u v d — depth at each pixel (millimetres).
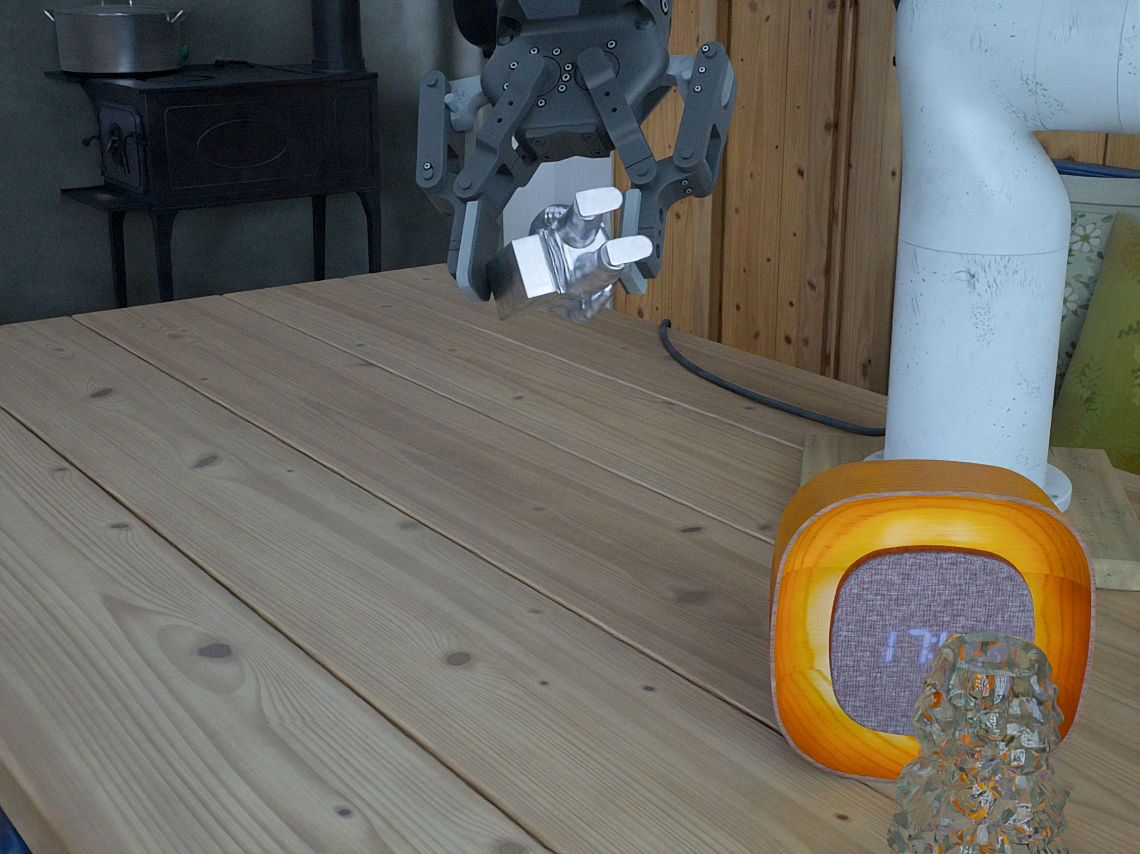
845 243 3206
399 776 657
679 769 662
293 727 697
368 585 847
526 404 1170
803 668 657
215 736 690
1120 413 1639
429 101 666
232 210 4440
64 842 614
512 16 657
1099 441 1653
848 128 3129
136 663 758
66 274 4205
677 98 3538
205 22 4256
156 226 3752
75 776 658
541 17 634
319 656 766
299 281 4620
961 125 834
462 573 863
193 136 3743
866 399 1181
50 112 4073
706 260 3505
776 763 667
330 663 759
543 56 656
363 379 1235
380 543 905
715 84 621
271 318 1435
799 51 3196
